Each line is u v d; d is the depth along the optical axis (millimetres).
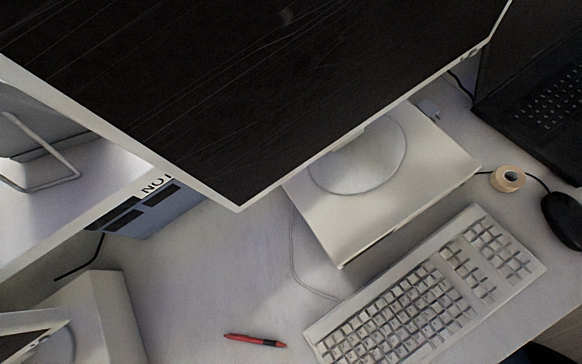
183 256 623
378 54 276
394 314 475
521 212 506
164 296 598
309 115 294
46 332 372
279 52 206
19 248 417
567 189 503
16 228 433
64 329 512
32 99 357
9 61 125
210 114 216
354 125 373
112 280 598
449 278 476
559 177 513
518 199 515
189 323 564
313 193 512
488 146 564
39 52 128
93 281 553
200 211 657
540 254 475
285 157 337
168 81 175
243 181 327
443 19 291
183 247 632
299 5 184
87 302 532
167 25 149
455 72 645
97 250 668
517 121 549
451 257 482
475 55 650
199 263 608
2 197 467
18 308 669
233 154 274
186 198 616
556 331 1036
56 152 406
